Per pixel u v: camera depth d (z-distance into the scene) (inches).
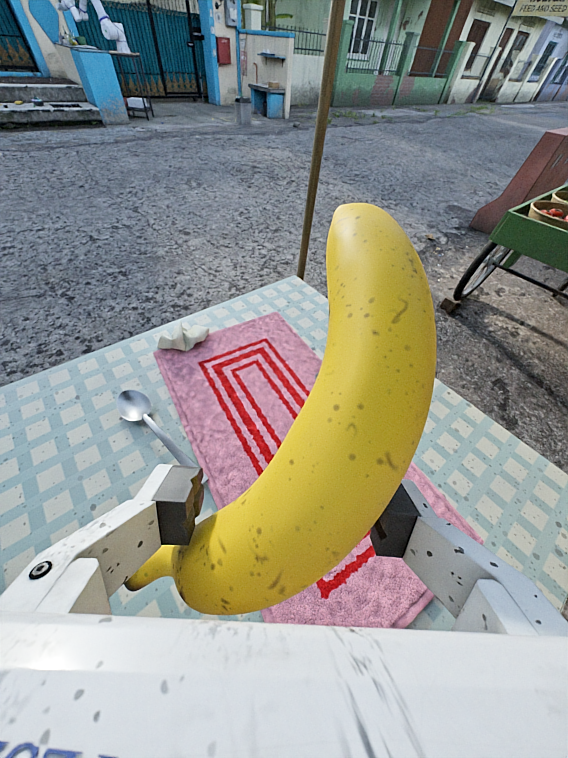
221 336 17.29
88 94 168.47
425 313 2.64
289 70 207.55
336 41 27.55
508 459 13.38
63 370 14.97
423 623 9.28
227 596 2.62
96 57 152.76
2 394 13.77
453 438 13.92
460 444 13.73
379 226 3.01
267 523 2.58
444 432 14.11
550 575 10.41
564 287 72.34
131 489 11.34
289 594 2.53
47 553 2.14
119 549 2.52
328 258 3.48
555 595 10.02
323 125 32.71
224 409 13.90
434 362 2.62
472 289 72.00
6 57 171.58
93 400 13.91
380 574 9.94
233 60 236.60
